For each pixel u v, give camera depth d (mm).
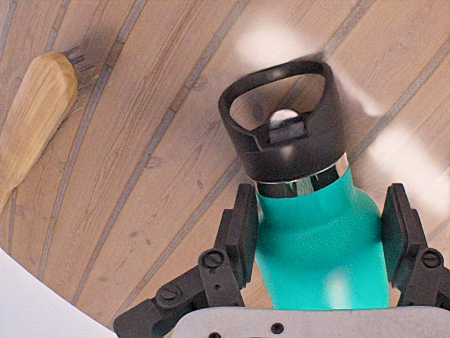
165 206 235
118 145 218
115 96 201
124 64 189
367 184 193
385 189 192
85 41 186
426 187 184
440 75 151
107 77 196
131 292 298
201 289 121
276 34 164
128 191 236
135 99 199
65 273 313
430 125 166
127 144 216
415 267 105
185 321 98
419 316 83
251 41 168
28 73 141
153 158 217
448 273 104
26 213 282
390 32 148
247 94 183
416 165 180
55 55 135
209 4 162
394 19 144
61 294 340
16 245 317
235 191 216
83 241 277
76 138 224
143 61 186
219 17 165
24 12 182
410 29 144
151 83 192
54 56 135
